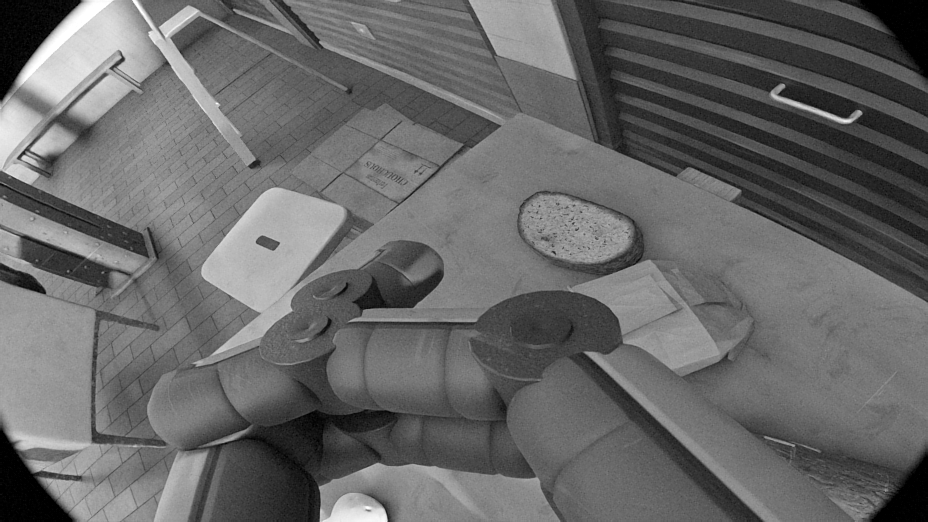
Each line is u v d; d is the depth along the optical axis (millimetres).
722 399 341
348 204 1719
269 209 854
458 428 56
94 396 1372
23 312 1293
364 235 587
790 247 378
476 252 505
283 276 741
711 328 312
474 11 975
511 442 53
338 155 1911
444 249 525
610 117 1016
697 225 423
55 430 1147
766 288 370
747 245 395
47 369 1255
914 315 311
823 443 297
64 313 1449
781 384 330
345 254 583
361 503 376
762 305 365
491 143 585
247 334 578
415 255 85
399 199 1624
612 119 1027
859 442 286
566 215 464
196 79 1754
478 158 580
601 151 511
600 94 936
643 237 438
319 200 808
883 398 294
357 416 62
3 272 1828
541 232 467
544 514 346
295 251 761
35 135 3411
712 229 415
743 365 348
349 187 1770
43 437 1093
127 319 1713
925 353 294
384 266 82
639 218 450
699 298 328
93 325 1536
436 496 385
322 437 60
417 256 86
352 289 75
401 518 386
